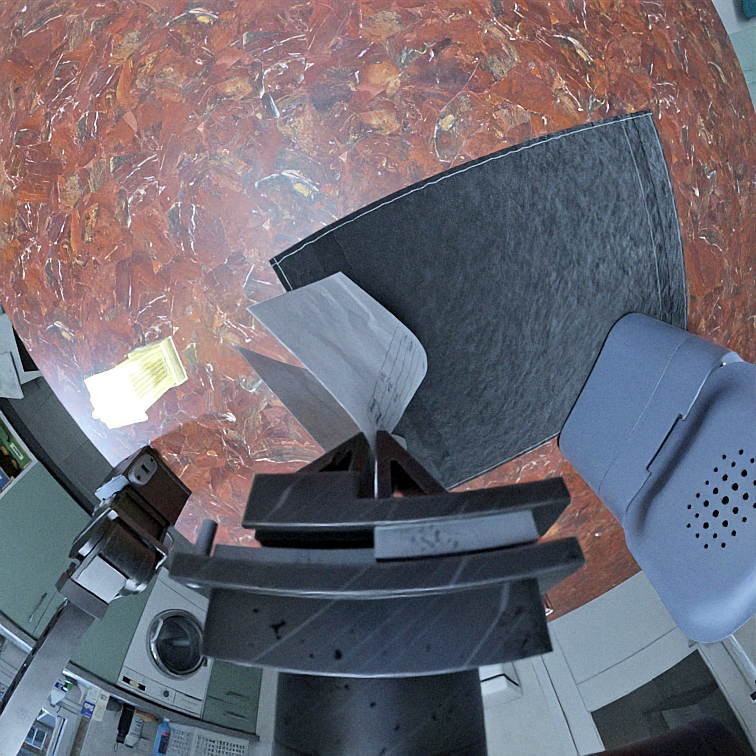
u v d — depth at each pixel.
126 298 0.282
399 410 0.176
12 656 0.599
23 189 0.199
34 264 0.242
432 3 0.177
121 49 0.157
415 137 0.246
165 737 0.838
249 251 0.280
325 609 0.059
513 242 0.291
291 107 0.224
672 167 0.251
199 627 1.499
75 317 0.280
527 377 0.358
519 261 0.299
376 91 0.223
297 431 0.368
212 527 0.078
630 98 0.216
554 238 0.290
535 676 1.105
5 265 0.231
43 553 0.890
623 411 0.296
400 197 0.267
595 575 0.642
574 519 0.503
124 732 0.699
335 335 0.149
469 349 0.337
